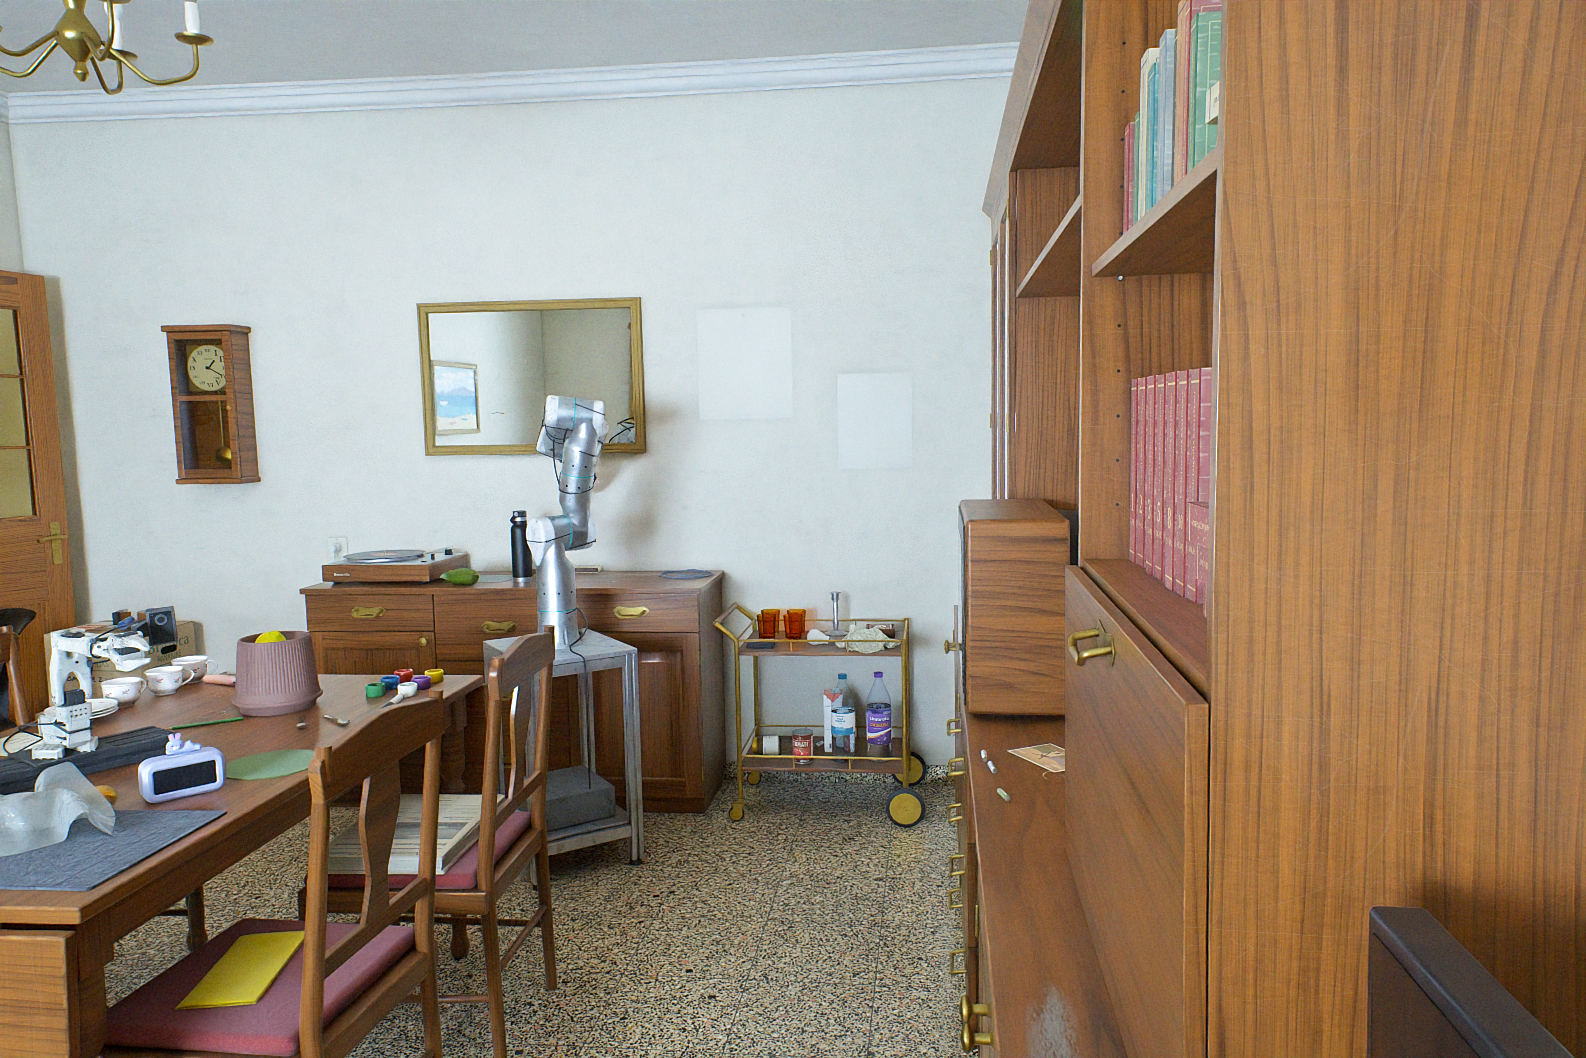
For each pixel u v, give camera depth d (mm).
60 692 2180
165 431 4597
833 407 4260
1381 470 826
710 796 4187
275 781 2170
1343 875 859
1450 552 826
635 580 4138
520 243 4340
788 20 3699
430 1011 2185
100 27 3714
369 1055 2585
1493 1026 638
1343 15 798
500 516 4465
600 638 3735
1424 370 815
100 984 1719
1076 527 2470
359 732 1863
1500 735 835
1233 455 837
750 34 3826
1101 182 1572
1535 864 842
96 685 4346
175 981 2017
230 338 4400
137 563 4672
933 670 4319
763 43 3919
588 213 4296
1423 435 820
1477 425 815
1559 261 797
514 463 4435
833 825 3941
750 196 4216
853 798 4214
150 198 4500
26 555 4375
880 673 3991
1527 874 843
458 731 2972
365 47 3911
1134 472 1565
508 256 4351
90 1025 1705
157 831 1909
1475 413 814
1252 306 824
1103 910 1303
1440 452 820
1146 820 1027
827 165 4170
